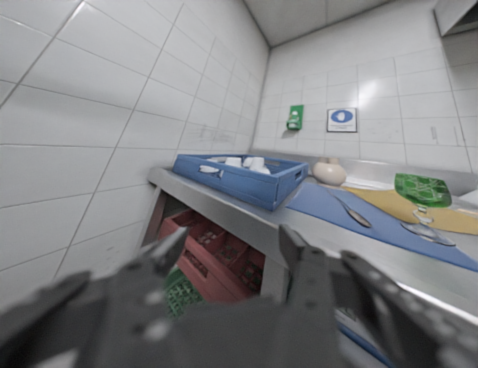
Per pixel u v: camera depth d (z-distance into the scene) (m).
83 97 0.365
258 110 1.245
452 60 0.653
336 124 0.831
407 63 0.747
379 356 0.286
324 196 0.388
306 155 0.854
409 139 0.646
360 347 0.298
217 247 0.427
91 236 0.384
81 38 0.359
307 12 1.031
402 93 0.716
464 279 0.150
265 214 0.228
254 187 0.298
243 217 0.228
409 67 0.736
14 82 0.285
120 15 0.423
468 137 0.554
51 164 0.326
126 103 0.442
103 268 0.407
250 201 0.293
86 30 0.366
